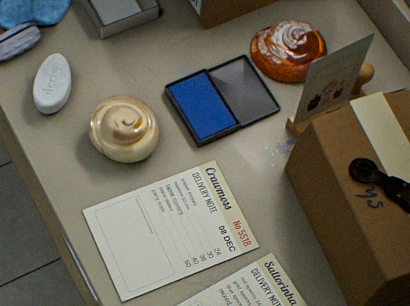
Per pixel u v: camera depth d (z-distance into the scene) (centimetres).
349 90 106.4
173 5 115.6
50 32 113.6
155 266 100.6
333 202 92.9
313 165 95.3
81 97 109.7
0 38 109.9
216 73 111.1
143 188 104.5
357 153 91.2
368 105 93.5
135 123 101.3
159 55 112.4
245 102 109.5
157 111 109.1
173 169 105.9
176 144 107.3
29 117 108.5
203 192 104.4
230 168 106.1
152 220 102.9
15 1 111.3
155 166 106.0
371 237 87.5
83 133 107.7
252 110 109.0
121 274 100.2
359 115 93.0
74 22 114.3
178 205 103.7
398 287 91.3
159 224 102.7
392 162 90.8
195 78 109.5
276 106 109.2
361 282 92.5
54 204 103.8
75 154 106.5
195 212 103.4
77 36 113.4
